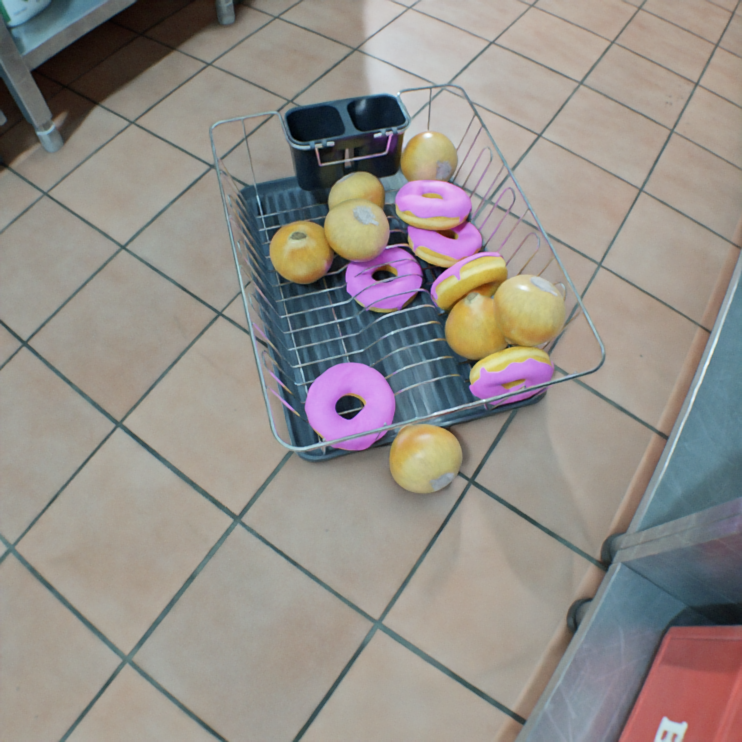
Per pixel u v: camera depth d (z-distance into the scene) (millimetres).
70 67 981
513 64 1012
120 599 587
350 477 658
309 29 1039
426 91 962
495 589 606
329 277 776
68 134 897
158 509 633
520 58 1022
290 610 591
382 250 693
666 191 882
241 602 592
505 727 542
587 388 719
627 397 714
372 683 560
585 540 632
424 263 789
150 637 571
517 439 685
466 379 715
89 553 607
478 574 613
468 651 577
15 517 619
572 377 557
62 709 531
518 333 591
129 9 1069
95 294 757
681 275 806
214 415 686
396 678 563
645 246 827
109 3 795
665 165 910
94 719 529
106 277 769
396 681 561
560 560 622
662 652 421
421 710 549
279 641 576
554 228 833
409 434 608
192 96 941
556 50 1041
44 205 826
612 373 729
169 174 857
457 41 1037
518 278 597
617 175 891
